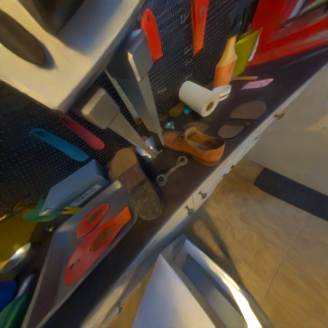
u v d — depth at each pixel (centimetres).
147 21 32.1
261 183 86.2
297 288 56.7
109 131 41.6
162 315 23.5
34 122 29.3
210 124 38.7
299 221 68.4
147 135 52.6
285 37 53.2
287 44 53.6
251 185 87.9
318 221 66.8
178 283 24.9
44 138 31.5
